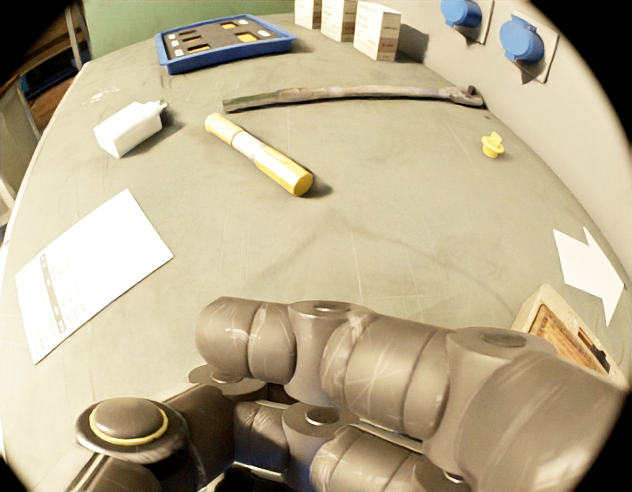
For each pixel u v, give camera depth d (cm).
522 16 22.8
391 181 27.7
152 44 57.0
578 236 25.8
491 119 37.8
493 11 27.2
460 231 24.9
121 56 54.3
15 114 89.9
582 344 15.8
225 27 56.7
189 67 42.2
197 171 27.9
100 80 45.7
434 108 37.1
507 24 23.5
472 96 38.2
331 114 33.9
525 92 30.9
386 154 30.0
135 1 54.7
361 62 45.1
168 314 20.2
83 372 17.4
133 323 19.7
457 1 28.1
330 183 27.2
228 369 7.7
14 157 92.7
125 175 27.9
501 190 28.4
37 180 28.7
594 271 23.1
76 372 17.3
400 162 29.4
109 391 16.9
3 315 18.8
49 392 16.1
